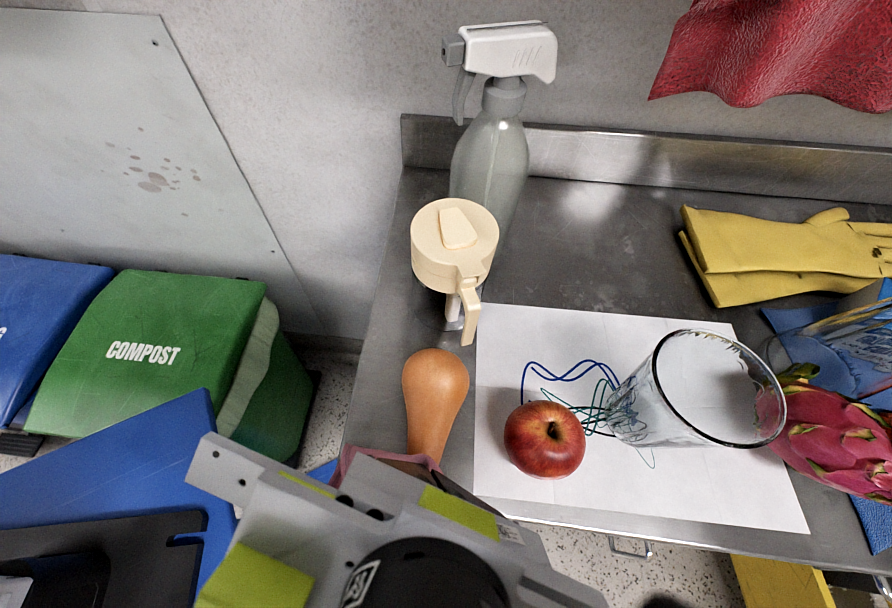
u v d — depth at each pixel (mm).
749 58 214
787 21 194
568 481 336
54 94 547
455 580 101
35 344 703
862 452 273
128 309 739
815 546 310
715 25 224
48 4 442
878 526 316
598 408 370
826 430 288
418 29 415
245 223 757
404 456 237
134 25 447
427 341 410
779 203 516
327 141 561
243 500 141
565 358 398
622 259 467
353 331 1178
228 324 720
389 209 672
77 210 794
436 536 116
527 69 285
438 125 495
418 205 519
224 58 471
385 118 515
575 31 397
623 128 483
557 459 287
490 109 308
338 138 554
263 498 119
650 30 388
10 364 683
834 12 197
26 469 319
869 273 430
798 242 452
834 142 464
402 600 94
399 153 563
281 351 942
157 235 838
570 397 376
